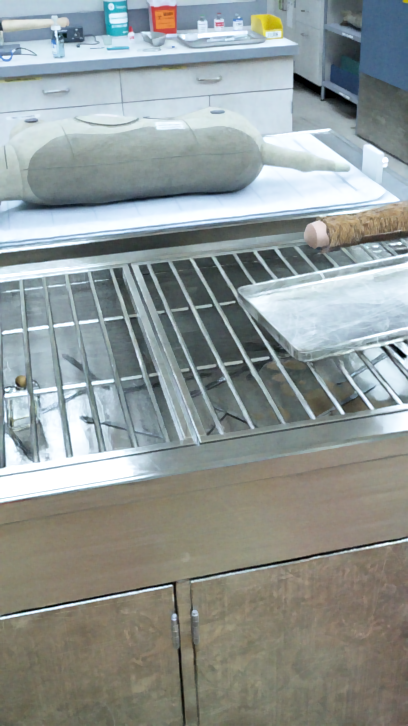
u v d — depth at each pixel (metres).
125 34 3.608
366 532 1.023
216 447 0.919
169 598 0.999
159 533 0.947
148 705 1.085
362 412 0.974
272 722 1.163
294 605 1.056
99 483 0.872
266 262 1.438
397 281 1.281
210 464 0.894
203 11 3.738
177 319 1.469
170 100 3.345
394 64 4.820
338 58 6.344
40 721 1.053
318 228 1.101
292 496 0.966
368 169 1.888
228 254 1.413
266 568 1.013
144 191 1.763
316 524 0.997
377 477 0.982
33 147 1.678
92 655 1.017
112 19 3.563
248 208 1.720
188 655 1.058
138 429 1.216
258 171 1.800
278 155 1.785
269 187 1.858
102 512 0.913
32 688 1.021
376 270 1.314
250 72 3.364
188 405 0.999
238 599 1.028
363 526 1.017
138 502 0.918
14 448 1.189
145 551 0.955
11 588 0.936
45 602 0.958
